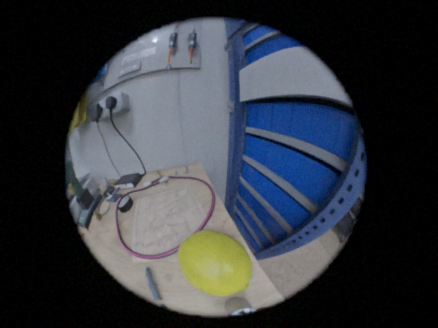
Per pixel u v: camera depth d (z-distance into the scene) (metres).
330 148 0.078
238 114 0.303
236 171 0.441
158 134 0.285
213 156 0.420
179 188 0.228
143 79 0.154
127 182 0.196
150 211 0.153
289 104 0.135
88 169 0.159
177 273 0.060
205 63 0.198
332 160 0.074
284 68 0.076
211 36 0.106
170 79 0.198
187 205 0.179
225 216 0.157
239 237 0.117
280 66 0.080
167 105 0.247
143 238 0.096
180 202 0.186
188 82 0.227
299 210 0.155
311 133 0.110
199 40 0.111
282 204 0.217
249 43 0.102
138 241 0.088
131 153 0.266
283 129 0.180
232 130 0.309
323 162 0.137
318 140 0.101
